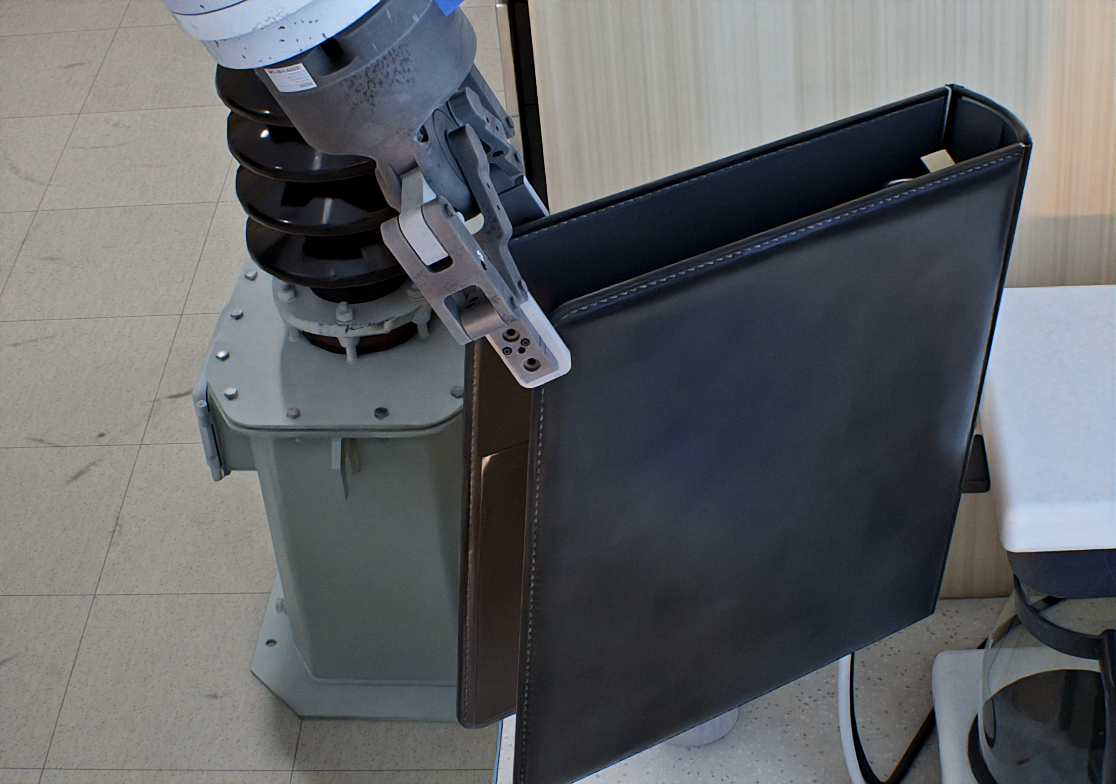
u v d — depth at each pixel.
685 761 1.409
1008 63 1.262
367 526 2.558
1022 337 1.200
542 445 0.911
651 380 0.921
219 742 2.657
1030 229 1.328
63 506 3.030
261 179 2.432
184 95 3.893
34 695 2.742
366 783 2.588
